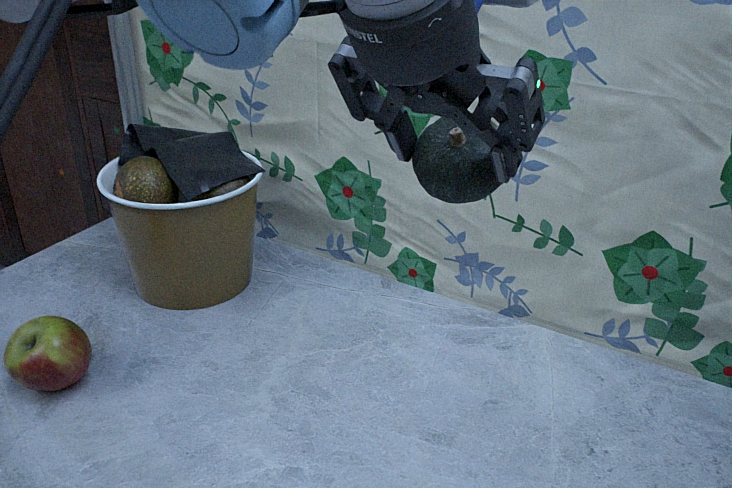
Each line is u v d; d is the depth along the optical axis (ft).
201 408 2.122
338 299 2.668
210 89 2.881
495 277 2.546
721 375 2.256
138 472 1.895
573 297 2.415
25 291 2.672
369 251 2.804
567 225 2.314
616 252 2.265
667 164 2.068
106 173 2.559
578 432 2.065
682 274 2.183
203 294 2.558
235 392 2.189
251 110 2.814
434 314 2.592
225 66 0.906
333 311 2.595
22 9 0.947
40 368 2.044
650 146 2.071
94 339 2.414
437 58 1.252
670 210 2.119
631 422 2.107
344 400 2.167
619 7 1.957
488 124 1.441
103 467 1.908
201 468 1.912
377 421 2.088
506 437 2.040
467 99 1.391
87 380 2.224
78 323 2.495
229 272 2.577
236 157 2.634
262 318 2.546
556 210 2.312
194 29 0.861
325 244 2.912
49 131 6.594
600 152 2.156
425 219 2.598
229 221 2.455
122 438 2.005
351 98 1.576
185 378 2.243
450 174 1.600
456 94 1.392
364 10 1.199
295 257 2.944
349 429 2.056
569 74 2.105
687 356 2.289
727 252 2.084
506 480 1.897
